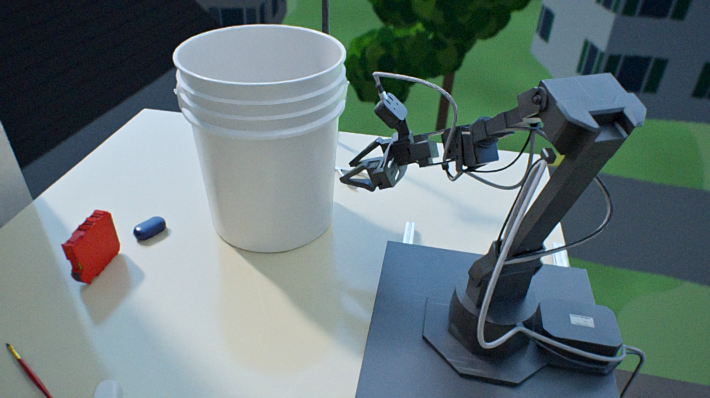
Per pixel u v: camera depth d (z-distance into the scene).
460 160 0.794
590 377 0.774
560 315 0.802
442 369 0.780
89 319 0.876
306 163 0.922
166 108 12.047
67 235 1.053
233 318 0.885
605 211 11.276
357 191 1.208
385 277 0.938
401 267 0.961
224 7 11.445
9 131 11.216
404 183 1.240
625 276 11.210
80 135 11.720
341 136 1.424
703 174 10.335
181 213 1.123
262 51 1.056
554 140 0.538
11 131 11.229
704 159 10.289
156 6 11.261
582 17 10.508
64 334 0.849
